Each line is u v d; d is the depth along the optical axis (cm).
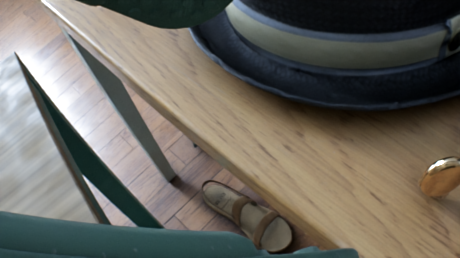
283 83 22.8
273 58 23.6
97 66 67.5
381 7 18.6
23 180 29.3
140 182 106.8
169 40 27.1
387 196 17.9
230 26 26.5
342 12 19.2
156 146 92.6
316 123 21.1
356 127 20.5
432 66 21.4
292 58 22.6
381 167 18.9
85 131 121.2
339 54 21.0
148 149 91.0
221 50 25.1
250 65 24.2
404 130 19.8
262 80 23.1
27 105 34.3
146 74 25.6
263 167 20.2
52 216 26.9
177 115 23.3
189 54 25.9
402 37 19.6
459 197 16.9
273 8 21.1
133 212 69.4
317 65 22.2
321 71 22.4
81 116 125.3
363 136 20.1
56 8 33.2
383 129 20.1
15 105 34.7
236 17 23.9
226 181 102.4
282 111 22.0
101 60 29.5
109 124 120.9
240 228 94.2
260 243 89.6
